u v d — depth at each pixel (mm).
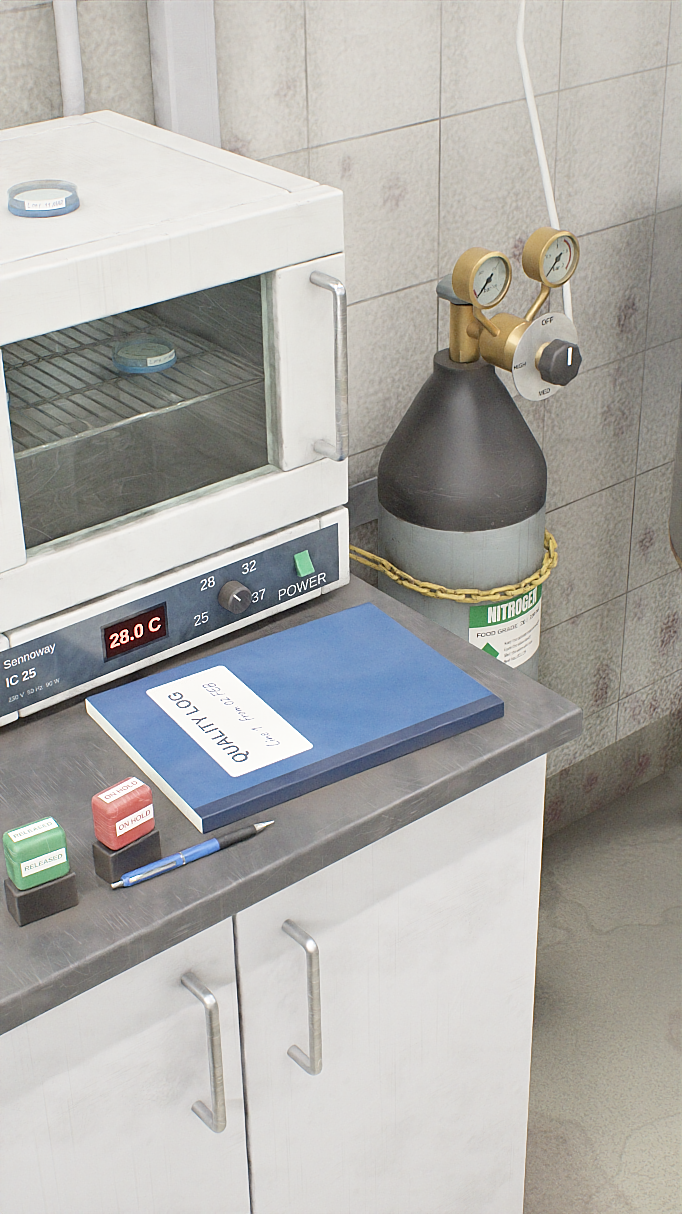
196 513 1517
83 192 1490
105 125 1692
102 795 1284
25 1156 1332
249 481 1552
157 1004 1361
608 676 2741
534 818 1591
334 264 1508
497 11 2065
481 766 1442
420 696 1495
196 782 1392
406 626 1630
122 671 1534
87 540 1459
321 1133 1570
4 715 1468
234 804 1365
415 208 2103
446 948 1582
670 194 2391
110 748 1464
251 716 1473
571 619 2622
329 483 1606
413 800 1402
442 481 1993
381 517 2084
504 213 2202
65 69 1706
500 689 1532
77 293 1353
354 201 2038
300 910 1428
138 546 1490
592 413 2466
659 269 2437
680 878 2708
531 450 2033
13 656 1450
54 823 1255
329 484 1606
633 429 2539
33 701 1482
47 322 1346
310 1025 1439
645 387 2519
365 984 1525
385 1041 1578
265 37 1871
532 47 2123
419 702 1487
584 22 2162
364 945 1502
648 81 2276
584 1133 2260
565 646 2639
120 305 1383
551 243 1888
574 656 2663
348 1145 1605
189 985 1359
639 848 2775
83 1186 1389
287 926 1416
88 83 1758
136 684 1521
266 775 1398
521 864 1607
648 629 2762
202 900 1290
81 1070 1335
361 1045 1556
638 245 2389
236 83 1870
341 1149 1600
